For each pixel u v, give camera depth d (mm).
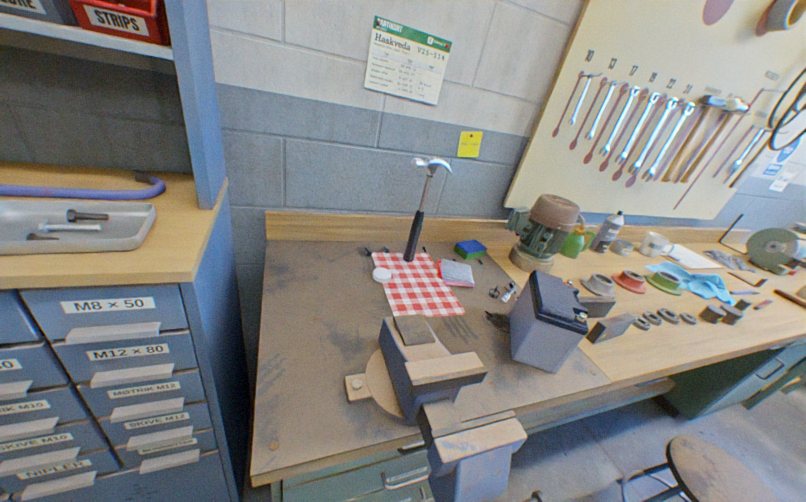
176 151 714
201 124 541
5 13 426
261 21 634
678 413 1734
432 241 1096
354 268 859
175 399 611
